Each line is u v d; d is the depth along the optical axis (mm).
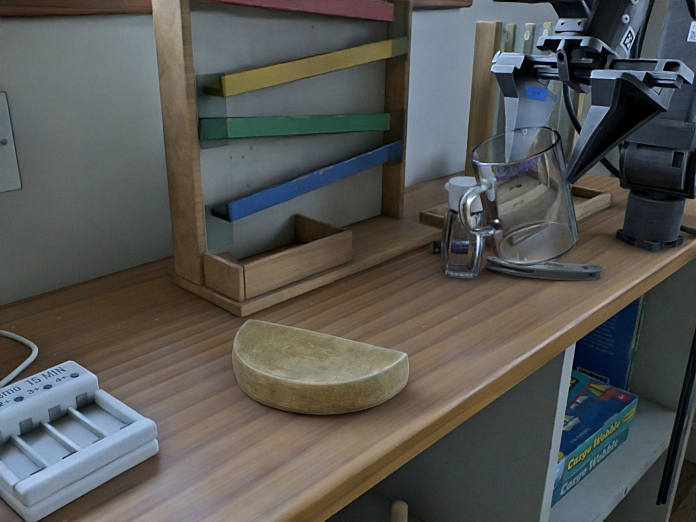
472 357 554
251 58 654
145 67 698
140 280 691
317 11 657
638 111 512
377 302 649
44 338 576
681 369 1078
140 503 394
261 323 544
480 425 756
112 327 595
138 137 714
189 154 603
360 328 599
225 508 391
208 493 402
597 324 655
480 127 773
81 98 660
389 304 645
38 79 626
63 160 663
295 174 736
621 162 773
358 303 646
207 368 533
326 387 464
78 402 455
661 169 736
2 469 386
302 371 477
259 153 693
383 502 897
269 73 636
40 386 448
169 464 426
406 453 462
